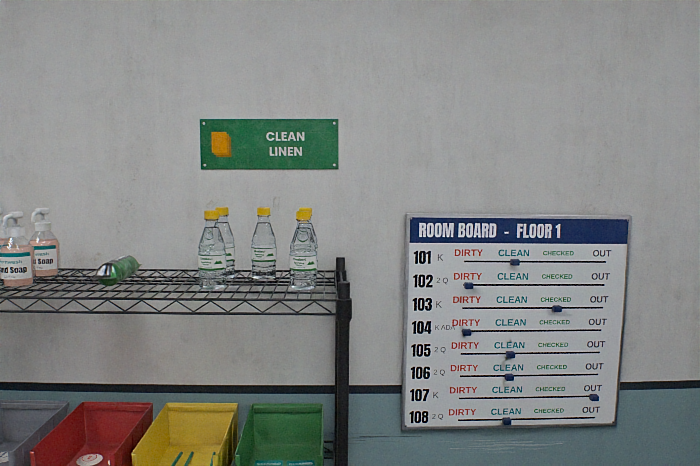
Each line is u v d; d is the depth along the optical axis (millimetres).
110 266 1216
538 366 1532
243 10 1422
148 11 1414
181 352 1509
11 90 1422
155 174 1457
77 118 1435
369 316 1516
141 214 1467
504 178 1490
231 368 1519
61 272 1476
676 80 1478
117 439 1466
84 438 1453
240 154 1457
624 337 1548
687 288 1540
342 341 1136
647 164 1499
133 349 1504
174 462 1364
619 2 1451
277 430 1478
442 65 1453
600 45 1461
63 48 1416
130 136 1445
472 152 1480
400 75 1452
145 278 1339
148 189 1461
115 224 1467
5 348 1492
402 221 1492
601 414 1554
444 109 1465
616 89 1475
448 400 1533
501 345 1522
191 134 1450
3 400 1447
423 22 1440
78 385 1509
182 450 1441
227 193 1469
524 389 1538
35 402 1450
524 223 1489
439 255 1490
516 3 1443
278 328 1511
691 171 1505
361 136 1466
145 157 1452
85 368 1505
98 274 1208
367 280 1506
